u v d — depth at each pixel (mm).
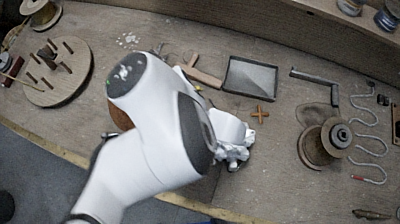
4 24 1197
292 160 738
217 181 718
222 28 954
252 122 792
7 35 1052
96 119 795
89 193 229
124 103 255
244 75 859
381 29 542
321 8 563
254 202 687
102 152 288
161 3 926
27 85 777
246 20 873
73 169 1585
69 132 774
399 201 656
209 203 688
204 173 270
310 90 841
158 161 251
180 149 246
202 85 847
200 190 704
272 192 698
